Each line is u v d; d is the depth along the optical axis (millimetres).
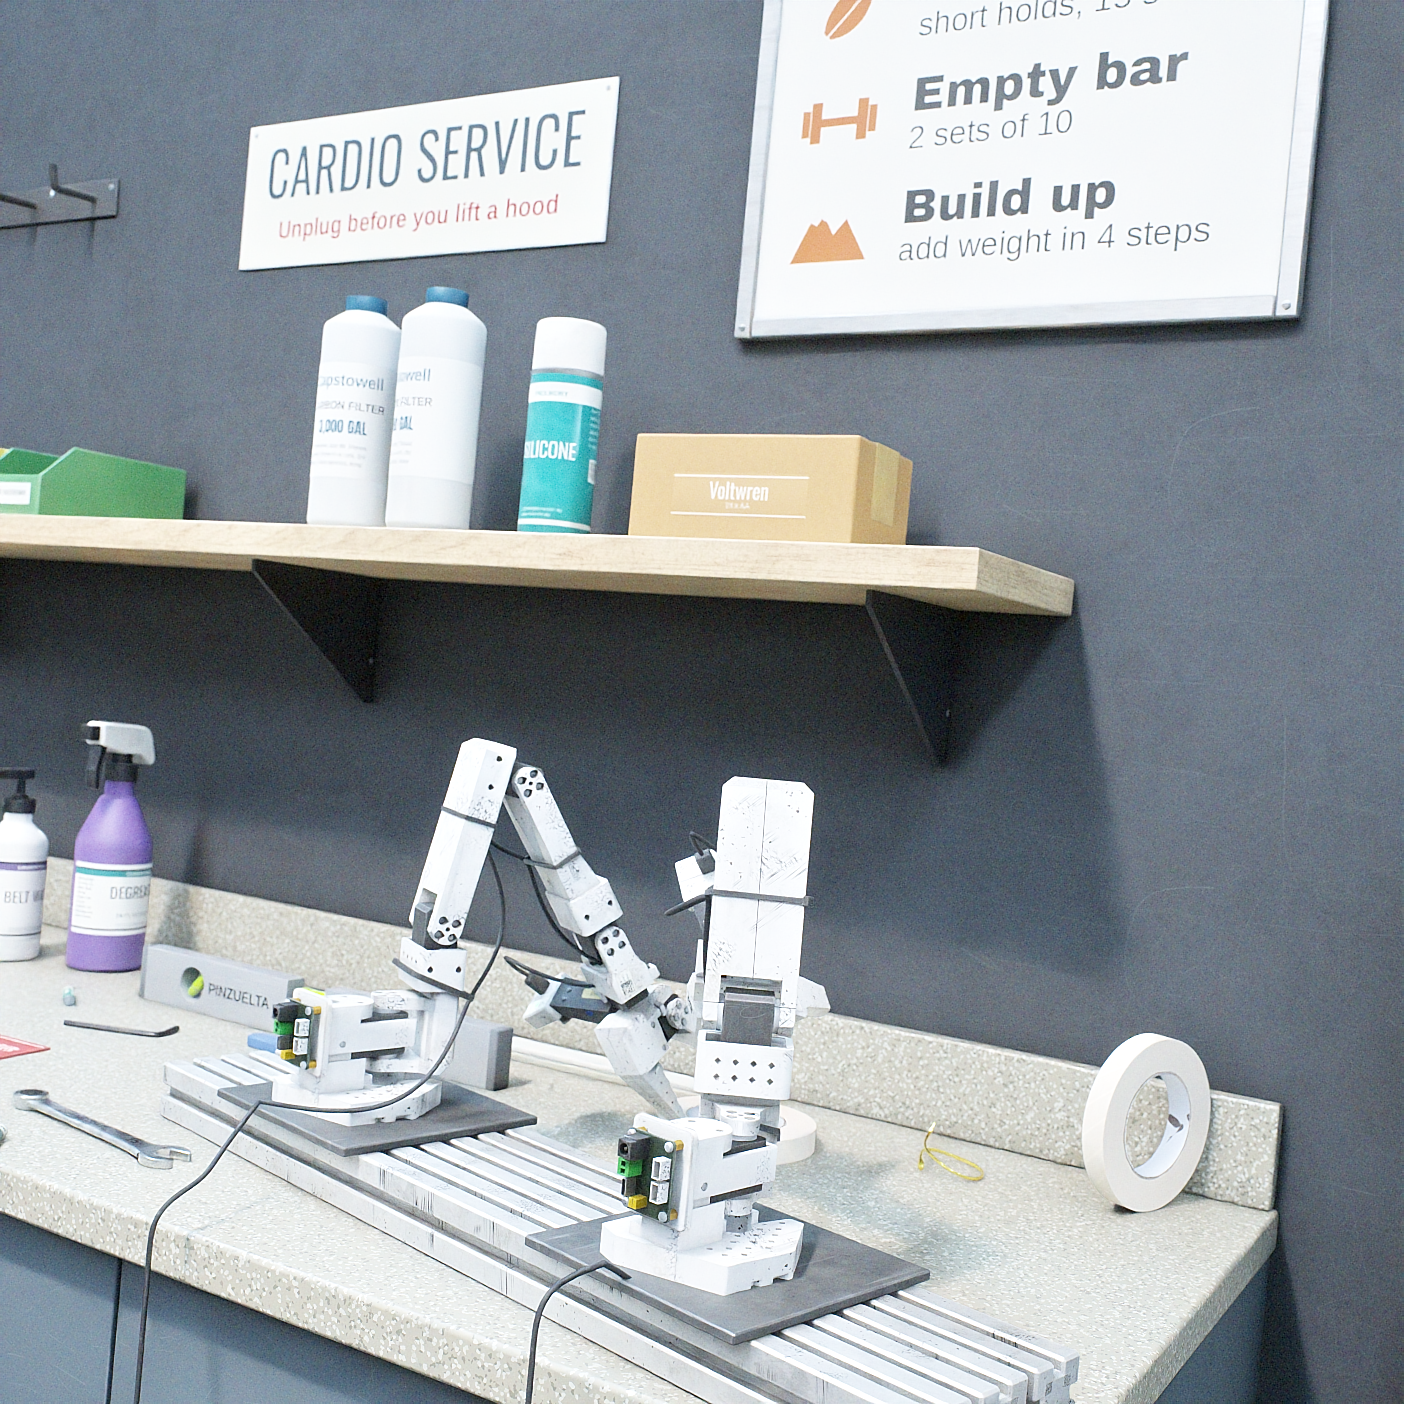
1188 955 1259
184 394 1861
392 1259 952
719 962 904
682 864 1131
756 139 1468
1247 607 1246
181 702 1846
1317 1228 1204
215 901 1781
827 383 1438
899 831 1387
